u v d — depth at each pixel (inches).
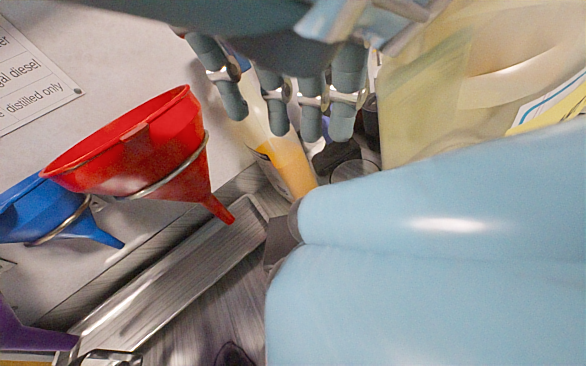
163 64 9.82
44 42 7.68
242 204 15.10
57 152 9.19
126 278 13.60
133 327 11.48
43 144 8.84
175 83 10.40
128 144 5.62
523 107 4.36
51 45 7.80
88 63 8.51
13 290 10.57
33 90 8.00
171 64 9.98
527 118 4.62
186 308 11.20
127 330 11.49
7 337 8.21
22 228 6.82
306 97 4.55
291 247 6.60
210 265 12.51
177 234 14.20
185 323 10.60
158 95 9.54
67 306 12.34
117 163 5.68
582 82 4.85
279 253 6.62
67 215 7.89
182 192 8.45
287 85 4.57
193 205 13.94
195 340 9.78
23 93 7.90
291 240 6.80
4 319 8.10
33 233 7.22
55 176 5.65
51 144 8.97
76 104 8.84
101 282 12.81
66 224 7.78
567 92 4.68
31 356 11.14
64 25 7.75
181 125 6.64
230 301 10.50
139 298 12.83
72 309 12.58
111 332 11.81
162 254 14.26
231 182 14.69
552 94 4.39
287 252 6.53
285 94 4.61
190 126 7.06
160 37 9.34
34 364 46.12
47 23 7.53
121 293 12.98
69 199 7.86
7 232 6.62
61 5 7.52
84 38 8.16
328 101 4.81
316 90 4.23
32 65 7.72
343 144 13.19
